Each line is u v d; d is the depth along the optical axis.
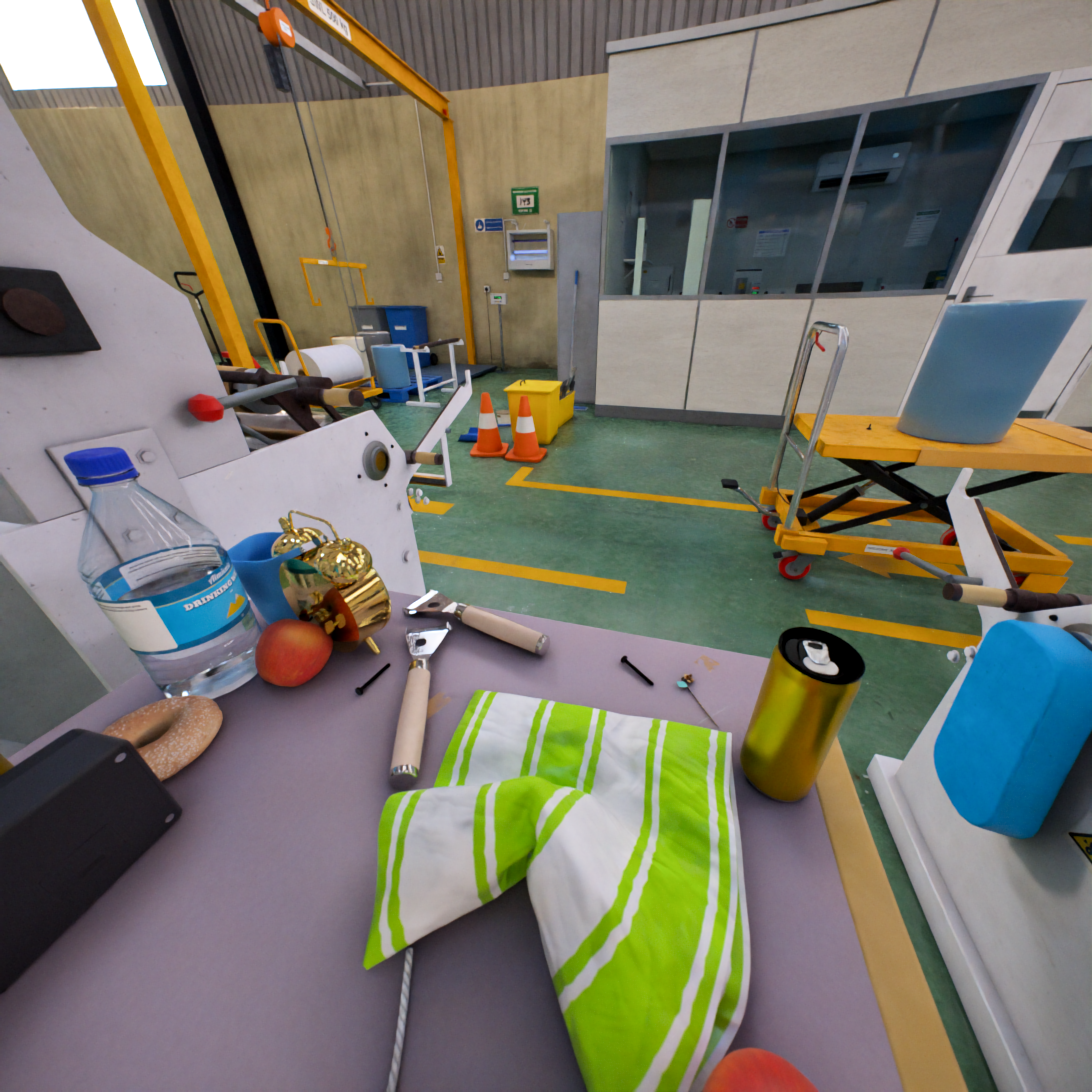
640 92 3.225
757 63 3.025
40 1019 0.251
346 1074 0.229
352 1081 0.227
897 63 2.891
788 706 0.291
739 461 3.251
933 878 0.901
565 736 0.367
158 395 0.639
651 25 5.170
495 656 0.471
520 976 0.254
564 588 1.862
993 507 2.547
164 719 0.383
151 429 0.629
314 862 0.304
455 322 7.203
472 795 0.271
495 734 0.367
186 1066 0.234
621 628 1.640
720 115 3.172
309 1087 0.226
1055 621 0.722
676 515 2.466
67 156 7.658
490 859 0.251
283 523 0.434
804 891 0.290
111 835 0.291
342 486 1.006
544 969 0.257
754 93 3.086
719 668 0.455
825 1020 0.244
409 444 3.624
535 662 0.463
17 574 0.537
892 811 1.031
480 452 3.358
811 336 1.838
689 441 3.684
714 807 0.311
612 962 0.222
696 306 3.745
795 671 0.280
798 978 0.256
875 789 1.106
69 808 0.268
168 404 0.652
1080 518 2.421
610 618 1.691
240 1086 0.228
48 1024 0.249
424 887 0.248
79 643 0.596
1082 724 0.631
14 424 0.520
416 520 2.416
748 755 0.340
